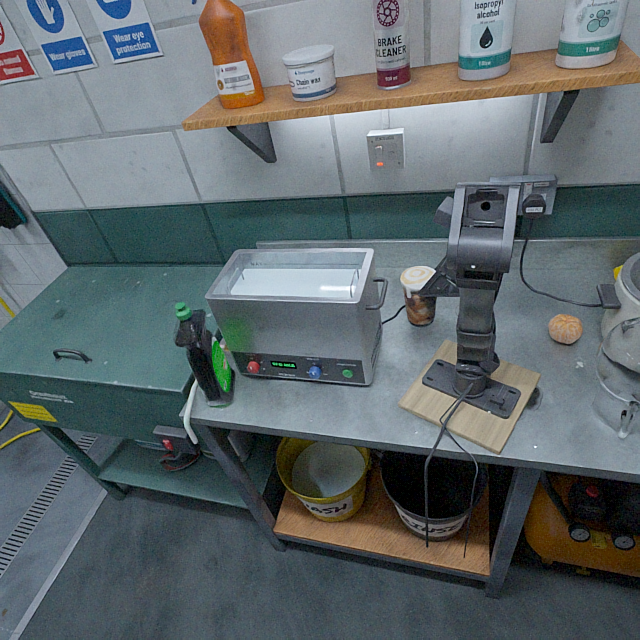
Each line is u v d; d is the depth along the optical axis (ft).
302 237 4.298
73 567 5.618
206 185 4.153
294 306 2.768
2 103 4.088
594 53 2.300
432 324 3.536
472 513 4.632
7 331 4.510
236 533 5.569
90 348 4.036
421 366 3.236
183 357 3.708
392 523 4.707
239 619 4.839
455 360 3.158
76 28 3.416
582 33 2.266
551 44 2.748
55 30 3.469
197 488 5.352
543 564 4.631
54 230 5.133
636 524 3.573
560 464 2.514
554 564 4.686
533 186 3.258
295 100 2.916
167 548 5.582
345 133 3.472
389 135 3.258
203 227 4.530
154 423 3.984
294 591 4.950
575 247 3.580
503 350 3.206
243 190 4.090
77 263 5.460
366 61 3.078
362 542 4.618
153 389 3.514
